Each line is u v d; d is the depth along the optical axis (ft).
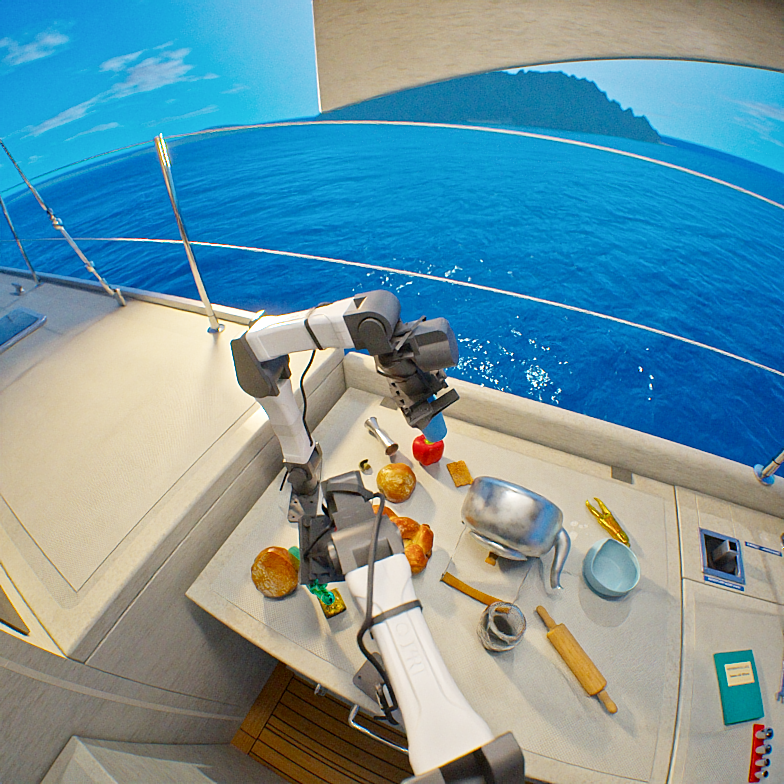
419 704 0.786
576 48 1.425
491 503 2.100
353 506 1.398
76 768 1.352
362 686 1.841
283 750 3.609
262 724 3.824
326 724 3.866
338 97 2.128
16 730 1.149
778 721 1.309
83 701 1.625
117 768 1.532
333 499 1.452
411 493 2.795
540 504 2.017
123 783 1.415
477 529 2.143
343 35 1.823
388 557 1.178
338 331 1.623
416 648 0.901
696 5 0.968
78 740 1.497
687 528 2.480
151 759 1.970
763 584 2.035
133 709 2.054
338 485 1.397
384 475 2.768
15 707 1.170
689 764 1.319
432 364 1.647
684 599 2.086
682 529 2.479
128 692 1.998
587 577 2.179
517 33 1.492
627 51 1.317
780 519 2.406
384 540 1.184
